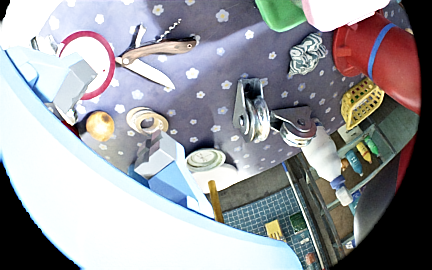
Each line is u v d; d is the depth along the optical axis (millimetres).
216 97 354
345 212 1074
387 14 290
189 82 326
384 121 1375
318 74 364
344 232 944
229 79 335
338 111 461
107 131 301
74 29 233
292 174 1634
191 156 433
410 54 160
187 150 433
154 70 290
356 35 276
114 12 235
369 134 1227
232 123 402
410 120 1130
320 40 291
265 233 1308
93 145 382
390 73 209
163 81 304
